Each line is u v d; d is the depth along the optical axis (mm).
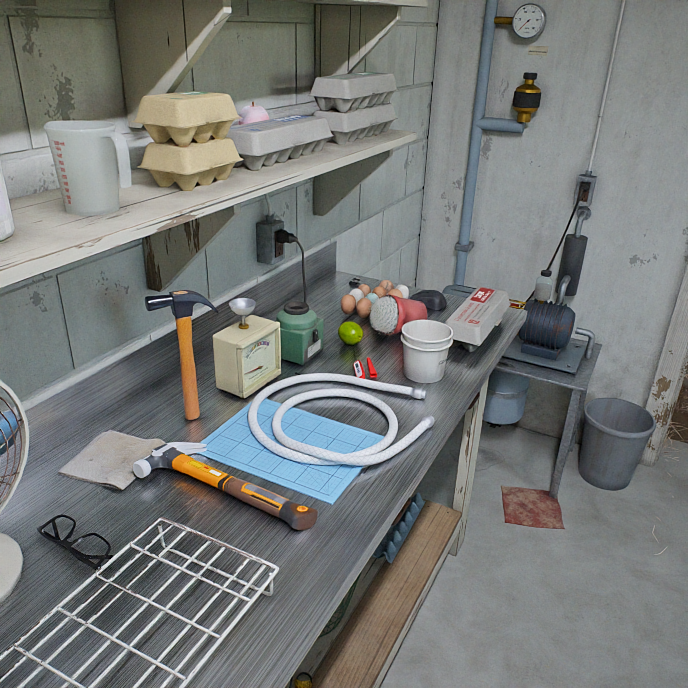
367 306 1700
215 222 1161
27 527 999
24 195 1015
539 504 2402
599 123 2222
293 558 958
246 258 1608
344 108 1469
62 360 1161
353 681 1519
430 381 1435
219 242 1494
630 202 2286
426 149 2550
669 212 2241
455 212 2603
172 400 1341
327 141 1533
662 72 2088
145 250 1272
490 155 2448
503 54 2287
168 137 1047
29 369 1101
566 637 1882
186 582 911
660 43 2060
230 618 859
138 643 821
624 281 2403
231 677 782
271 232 1594
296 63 1603
